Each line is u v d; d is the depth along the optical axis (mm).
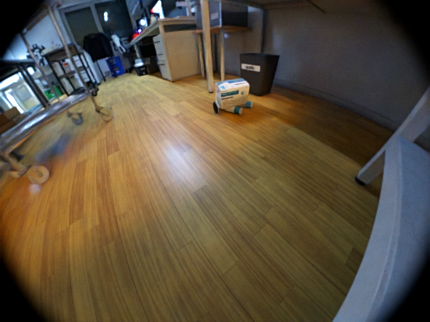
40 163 629
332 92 919
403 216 118
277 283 251
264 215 374
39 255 272
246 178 474
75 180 509
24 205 404
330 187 416
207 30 806
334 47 736
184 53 1547
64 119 1179
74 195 449
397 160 202
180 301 237
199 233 350
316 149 560
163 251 317
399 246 96
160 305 230
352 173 447
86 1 2114
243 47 1268
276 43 1065
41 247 291
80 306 204
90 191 463
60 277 242
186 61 1628
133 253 311
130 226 366
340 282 225
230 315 215
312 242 304
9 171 478
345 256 263
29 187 484
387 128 679
